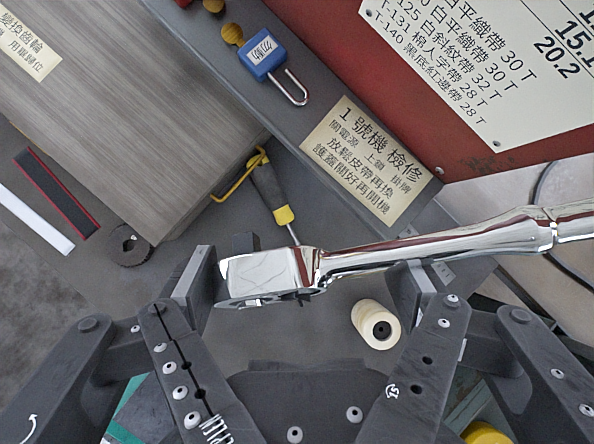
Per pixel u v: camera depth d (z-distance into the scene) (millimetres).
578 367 79
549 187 521
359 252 121
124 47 390
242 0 331
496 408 489
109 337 94
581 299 524
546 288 520
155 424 1035
